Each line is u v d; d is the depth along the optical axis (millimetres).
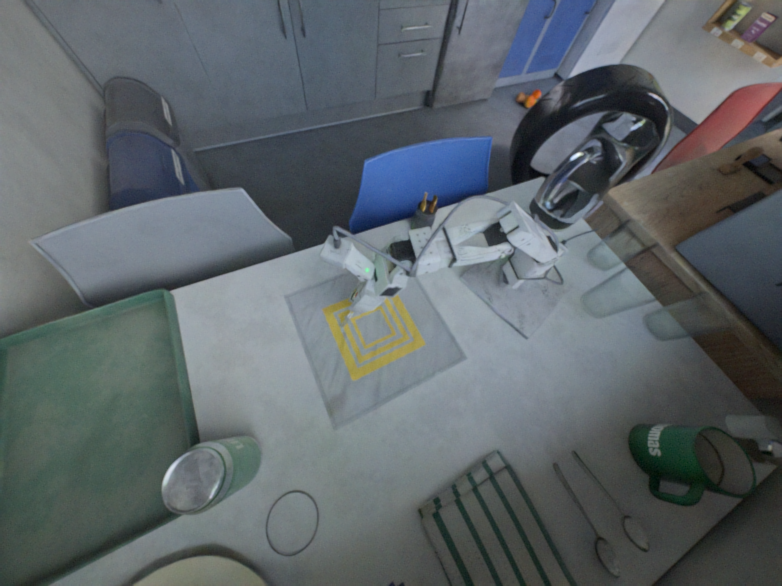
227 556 331
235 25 1191
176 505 257
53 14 973
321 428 400
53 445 360
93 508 336
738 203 609
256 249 629
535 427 428
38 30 944
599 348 497
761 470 430
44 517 329
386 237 563
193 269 606
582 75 1179
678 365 496
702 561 360
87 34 1043
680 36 2034
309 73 1466
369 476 380
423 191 710
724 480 357
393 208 714
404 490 377
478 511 355
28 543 318
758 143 852
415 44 1565
